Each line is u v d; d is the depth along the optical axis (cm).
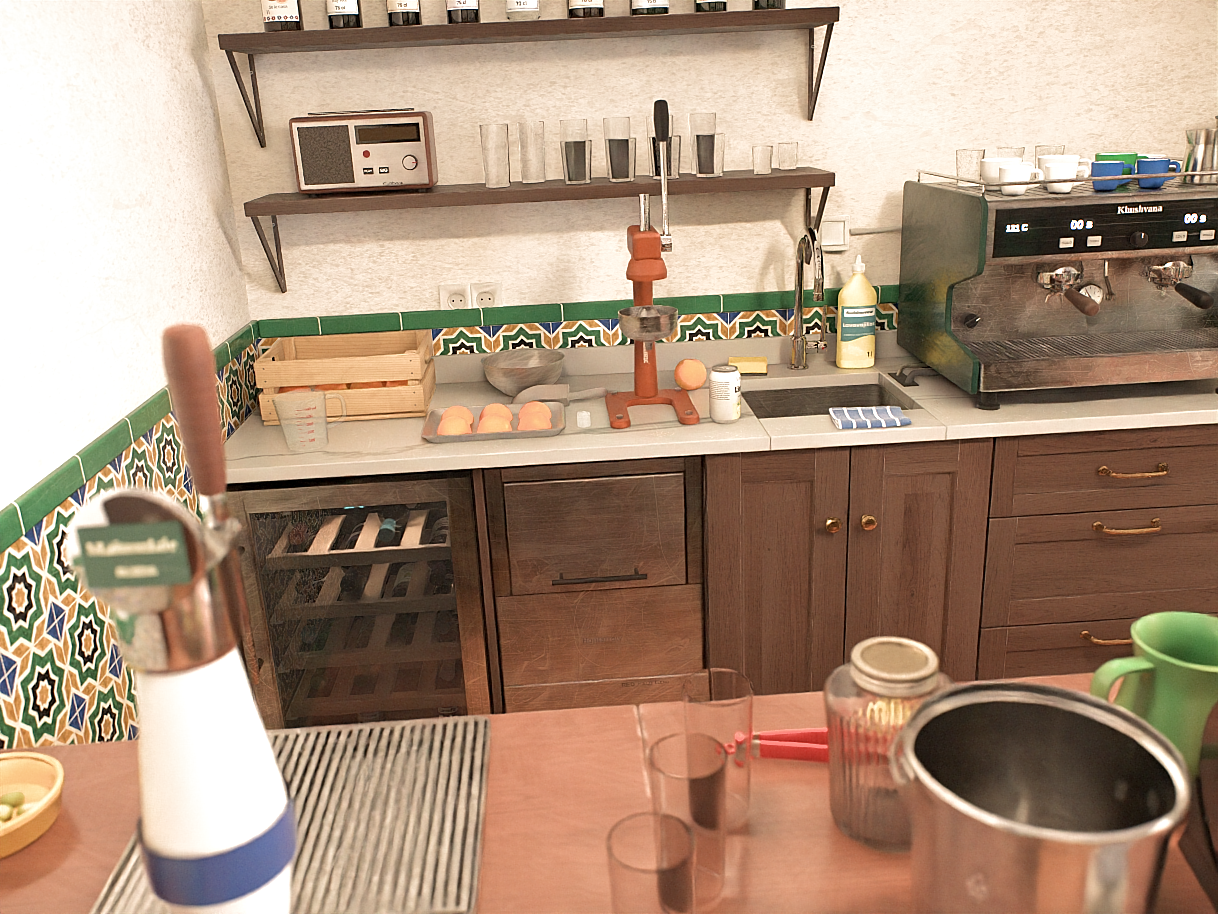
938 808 72.8
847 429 214.8
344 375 232.2
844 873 91.0
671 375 262.4
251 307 260.3
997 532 224.4
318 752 107.5
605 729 113.3
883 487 219.7
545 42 244.6
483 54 244.7
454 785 101.3
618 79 248.0
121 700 171.8
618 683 234.5
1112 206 208.9
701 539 224.4
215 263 236.3
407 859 91.7
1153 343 223.7
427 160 231.9
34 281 153.5
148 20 204.8
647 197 216.3
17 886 94.3
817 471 217.7
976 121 255.6
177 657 65.1
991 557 226.2
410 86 246.0
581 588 226.1
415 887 88.3
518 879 92.1
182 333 71.1
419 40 220.7
